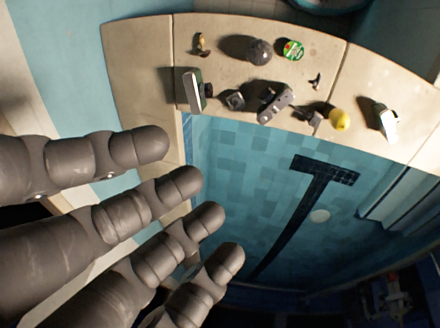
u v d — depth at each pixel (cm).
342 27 79.5
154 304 394.3
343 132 46.4
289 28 31.7
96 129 48.9
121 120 59.2
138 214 7.0
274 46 35.3
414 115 35.5
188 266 212.3
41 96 26.3
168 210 8.3
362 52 30.5
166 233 8.6
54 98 30.2
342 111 37.9
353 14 71.6
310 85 39.9
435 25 24.2
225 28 34.3
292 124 48.7
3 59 15.0
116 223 6.0
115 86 49.2
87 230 5.1
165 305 6.5
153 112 54.5
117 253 69.3
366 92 36.6
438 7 21.6
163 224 119.4
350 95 38.6
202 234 9.4
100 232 5.4
